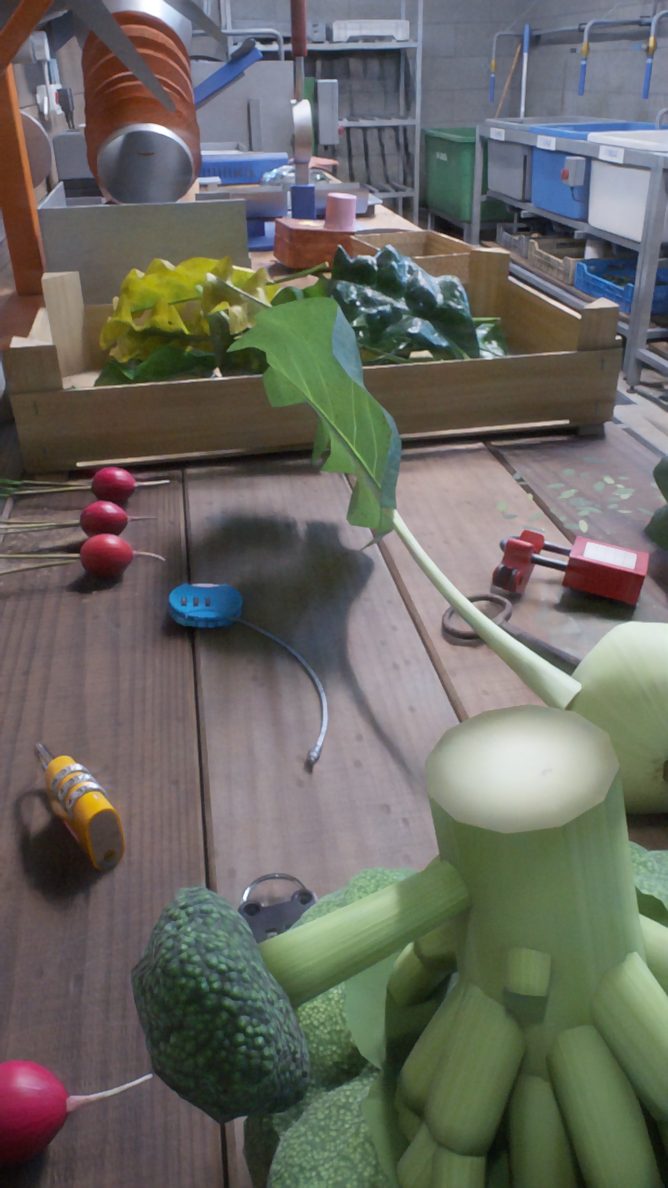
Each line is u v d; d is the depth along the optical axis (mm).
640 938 187
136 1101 289
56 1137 280
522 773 171
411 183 6673
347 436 563
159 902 358
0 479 683
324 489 707
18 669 501
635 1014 175
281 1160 211
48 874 372
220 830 392
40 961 336
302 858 377
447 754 180
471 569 590
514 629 507
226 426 732
